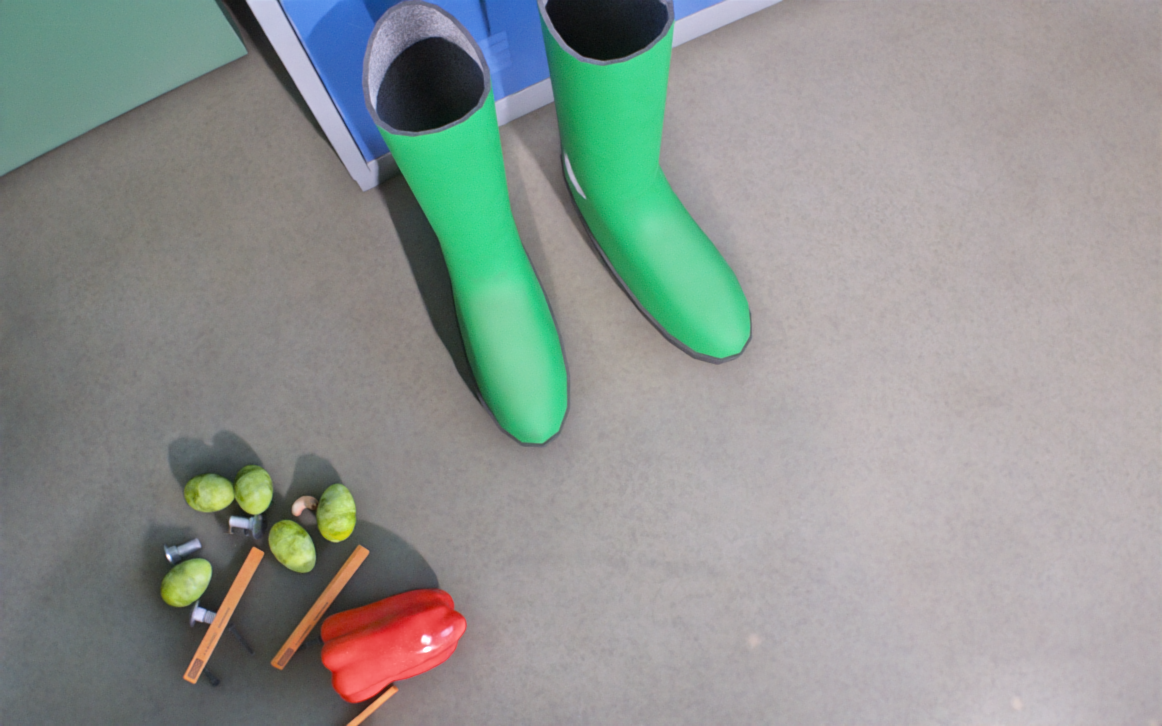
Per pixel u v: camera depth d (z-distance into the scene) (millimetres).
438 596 870
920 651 904
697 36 1051
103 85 967
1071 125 1033
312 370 966
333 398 959
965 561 924
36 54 872
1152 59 1055
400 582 919
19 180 1015
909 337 975
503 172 759
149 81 1001
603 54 800
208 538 927
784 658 904
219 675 897
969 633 908
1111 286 989
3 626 904
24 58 868
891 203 1009
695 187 1011
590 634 909
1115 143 1029
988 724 888
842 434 952
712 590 918
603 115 712
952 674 899
